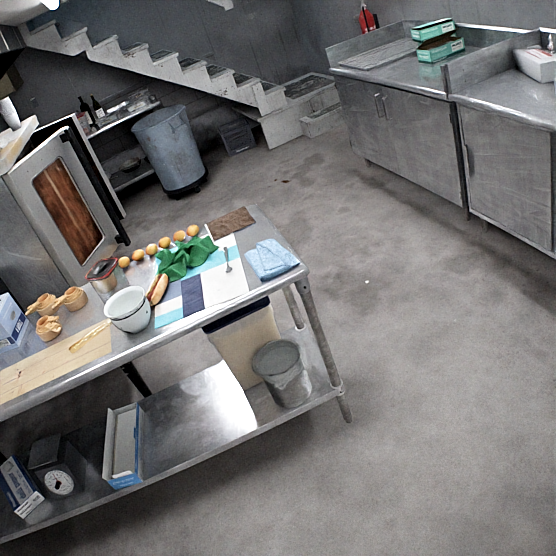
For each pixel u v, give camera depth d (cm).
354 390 226.0
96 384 292.2
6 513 193.8
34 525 184.6
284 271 162.7
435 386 211.4
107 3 460.8
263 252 170.7
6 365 174.1
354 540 167.9
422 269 277.6
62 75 478.1
